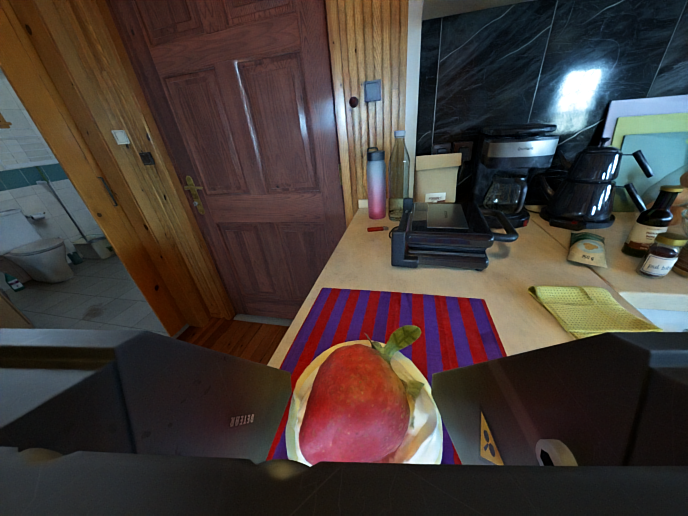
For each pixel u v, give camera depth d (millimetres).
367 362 94
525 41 762
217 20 971
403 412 88
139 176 1365
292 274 1596
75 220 3212
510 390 54
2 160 2568
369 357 96
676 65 709
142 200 1370
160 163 1303
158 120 1251
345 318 504
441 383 99
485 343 418
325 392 90
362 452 83
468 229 584
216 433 53
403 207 855
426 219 667
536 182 952
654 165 788
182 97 1165
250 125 1159
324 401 88
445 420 94
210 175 1350
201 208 1472
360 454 83
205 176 1367
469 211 692
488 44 785
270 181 1293
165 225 1529
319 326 490
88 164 1247
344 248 795
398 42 843
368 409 84
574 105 811
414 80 886
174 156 1338
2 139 2578
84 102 1108
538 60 777
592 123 823
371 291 577
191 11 983
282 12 914
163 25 1026
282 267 1569
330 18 837
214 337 1731
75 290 2510
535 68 788
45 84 1079
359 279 628
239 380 64
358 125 1005
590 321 430
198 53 1048
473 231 572
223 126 1196
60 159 1142
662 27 679
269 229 1440
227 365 58
